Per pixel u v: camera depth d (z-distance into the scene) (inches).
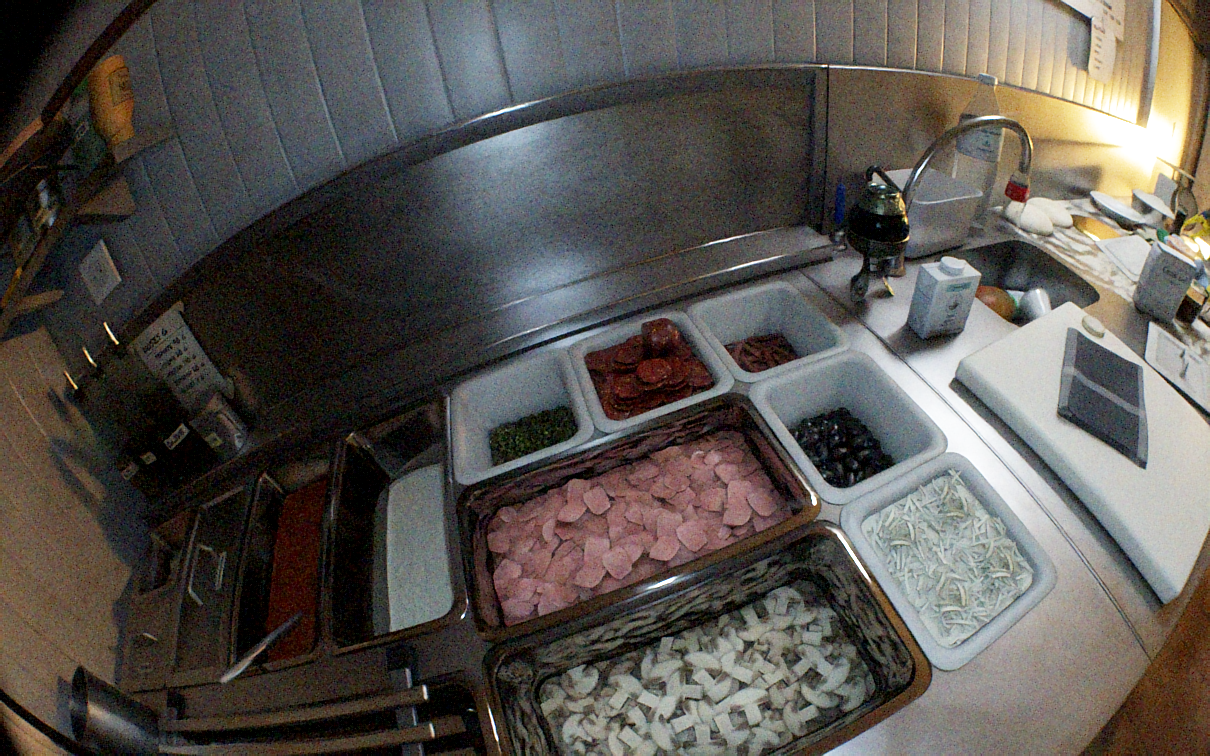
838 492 15.91
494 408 23.28
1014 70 25.24
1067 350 17.81
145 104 7.19
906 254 26.53
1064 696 9.53
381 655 12.80
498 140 18.24
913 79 22.68
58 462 8.98
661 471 19.00
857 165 26.42
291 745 9.31
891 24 20.93
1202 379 17.04
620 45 18.44
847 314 23.03
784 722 13.39
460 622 13.74
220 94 10.30
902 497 15.99
